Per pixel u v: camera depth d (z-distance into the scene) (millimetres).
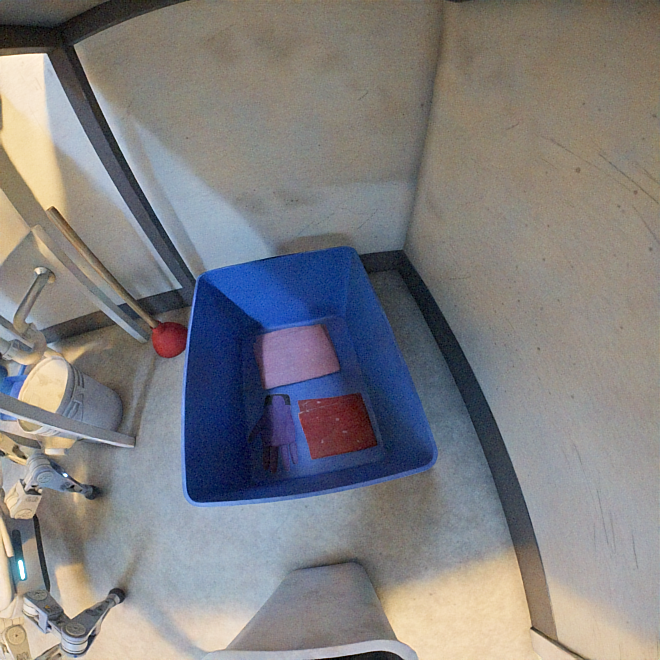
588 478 246
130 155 387
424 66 330
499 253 400
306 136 458
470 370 573
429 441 340
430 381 665
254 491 392
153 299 786
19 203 347
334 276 658
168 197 507
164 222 562
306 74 336
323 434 593
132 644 258
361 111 421
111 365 737
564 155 205
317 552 445
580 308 259
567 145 194
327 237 733
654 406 158
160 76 271
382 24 252
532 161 258
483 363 522
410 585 385
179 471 551
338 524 481
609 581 151
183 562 419
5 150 234
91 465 543
